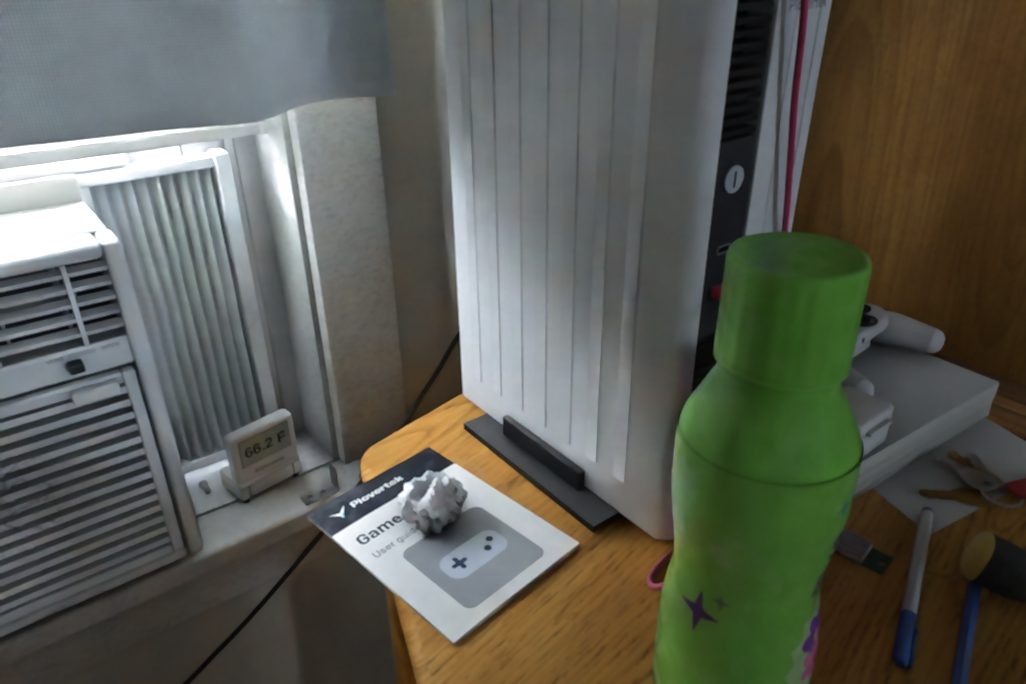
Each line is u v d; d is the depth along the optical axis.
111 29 0.491
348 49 0.583
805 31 0.400
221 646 0.739
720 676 0.388
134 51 0.500
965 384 0.676
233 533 0.727
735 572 0.358
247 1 0.511
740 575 0.358
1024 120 0.700
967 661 0.458
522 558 0.539
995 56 0.703
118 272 0.567
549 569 0.533
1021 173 0.714
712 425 0.342
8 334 0.545
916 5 0.743
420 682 0.462
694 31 0.390
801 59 0.408
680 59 0.402
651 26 0.410
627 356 0.506
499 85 0.532
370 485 0.613
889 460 0.608
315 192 0.682
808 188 0.888
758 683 0.384
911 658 0.463
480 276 0.627
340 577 0.895
